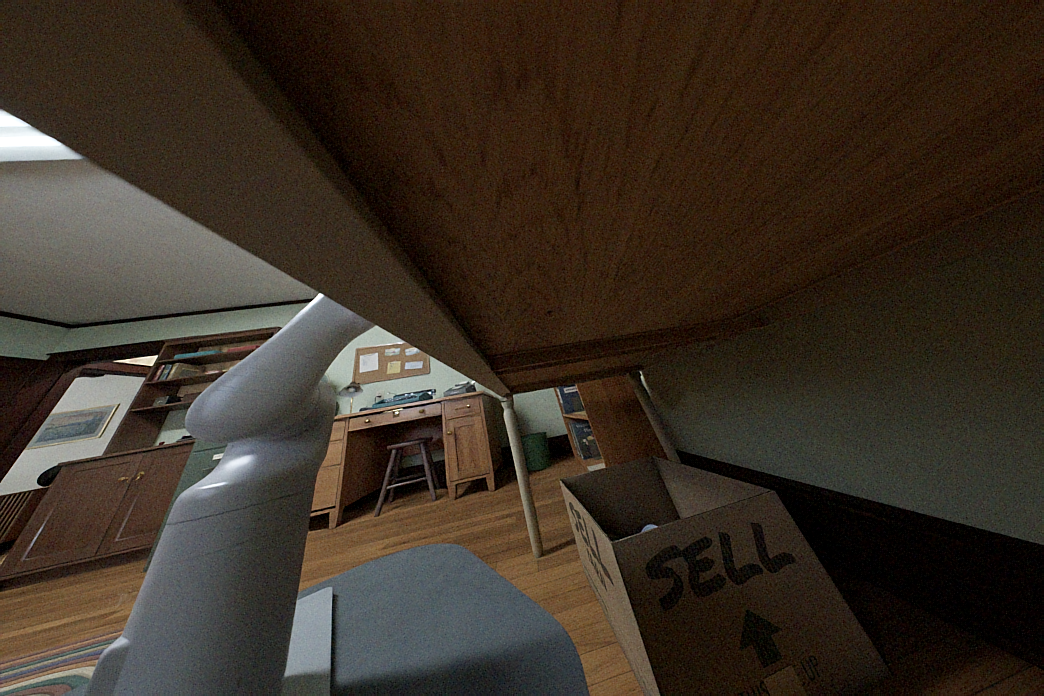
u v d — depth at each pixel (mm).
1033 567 306
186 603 175
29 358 2195
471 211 116
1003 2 76
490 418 1959
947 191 174
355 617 274
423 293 134
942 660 339
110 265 1980
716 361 732
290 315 2774
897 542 423
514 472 1862
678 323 417
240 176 63
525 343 361
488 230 129
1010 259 285
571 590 592
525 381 836
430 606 269
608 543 387
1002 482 323
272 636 192
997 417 316
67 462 1632
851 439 466
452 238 130
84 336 2521
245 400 236
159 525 1509
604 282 214
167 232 1801
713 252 198
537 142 91
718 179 124
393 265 107
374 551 993
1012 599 326
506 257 155
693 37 71
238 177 63
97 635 768
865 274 329
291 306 2837
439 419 2213
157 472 1646
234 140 56
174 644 165
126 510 1536
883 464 430
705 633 335
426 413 1704
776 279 290
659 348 504
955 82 98
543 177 105
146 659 160
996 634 344
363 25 58
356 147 82
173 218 1712
